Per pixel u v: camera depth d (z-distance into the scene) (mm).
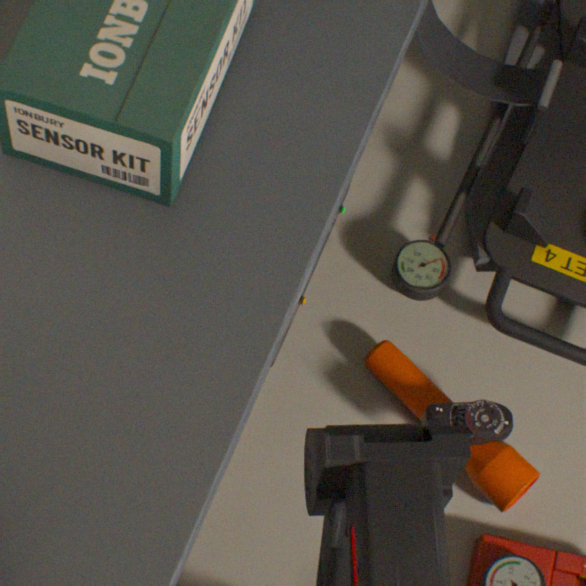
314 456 830
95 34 611
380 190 1353
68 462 589
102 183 645
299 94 679
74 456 591
